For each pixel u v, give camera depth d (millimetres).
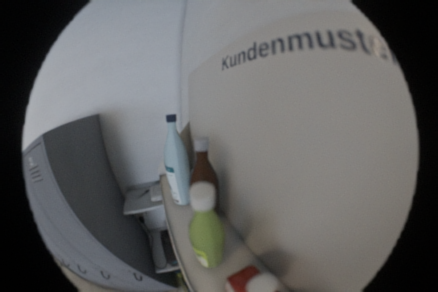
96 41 235
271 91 136
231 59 187
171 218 327
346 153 70
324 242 83
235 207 278
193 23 335
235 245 254
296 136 119
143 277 400
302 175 118
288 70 105
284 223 147
